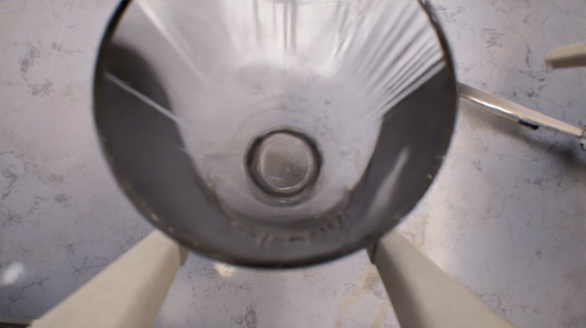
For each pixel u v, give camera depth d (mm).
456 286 73
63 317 60
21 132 238
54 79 245
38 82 245
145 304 70
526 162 253
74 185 234
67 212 231
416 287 73
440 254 239
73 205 232
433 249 240
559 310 237
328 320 229
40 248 227
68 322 59
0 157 235
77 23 253
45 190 233
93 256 228
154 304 75
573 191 251
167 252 85
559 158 255
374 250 97
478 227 244
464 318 63
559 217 248
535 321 235
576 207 249
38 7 253
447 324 62
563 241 245
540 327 235
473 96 235
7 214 229
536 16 273
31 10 253
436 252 239
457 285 73
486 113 248
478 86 261
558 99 262
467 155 252
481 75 262
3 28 250
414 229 241
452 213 244
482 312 65
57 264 226
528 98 261
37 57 247
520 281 239
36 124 240
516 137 256
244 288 229
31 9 253
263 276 231
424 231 241
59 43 250
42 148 237
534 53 267
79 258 227
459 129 255
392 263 84
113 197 235
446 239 241
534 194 249
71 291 224
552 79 265
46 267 225
